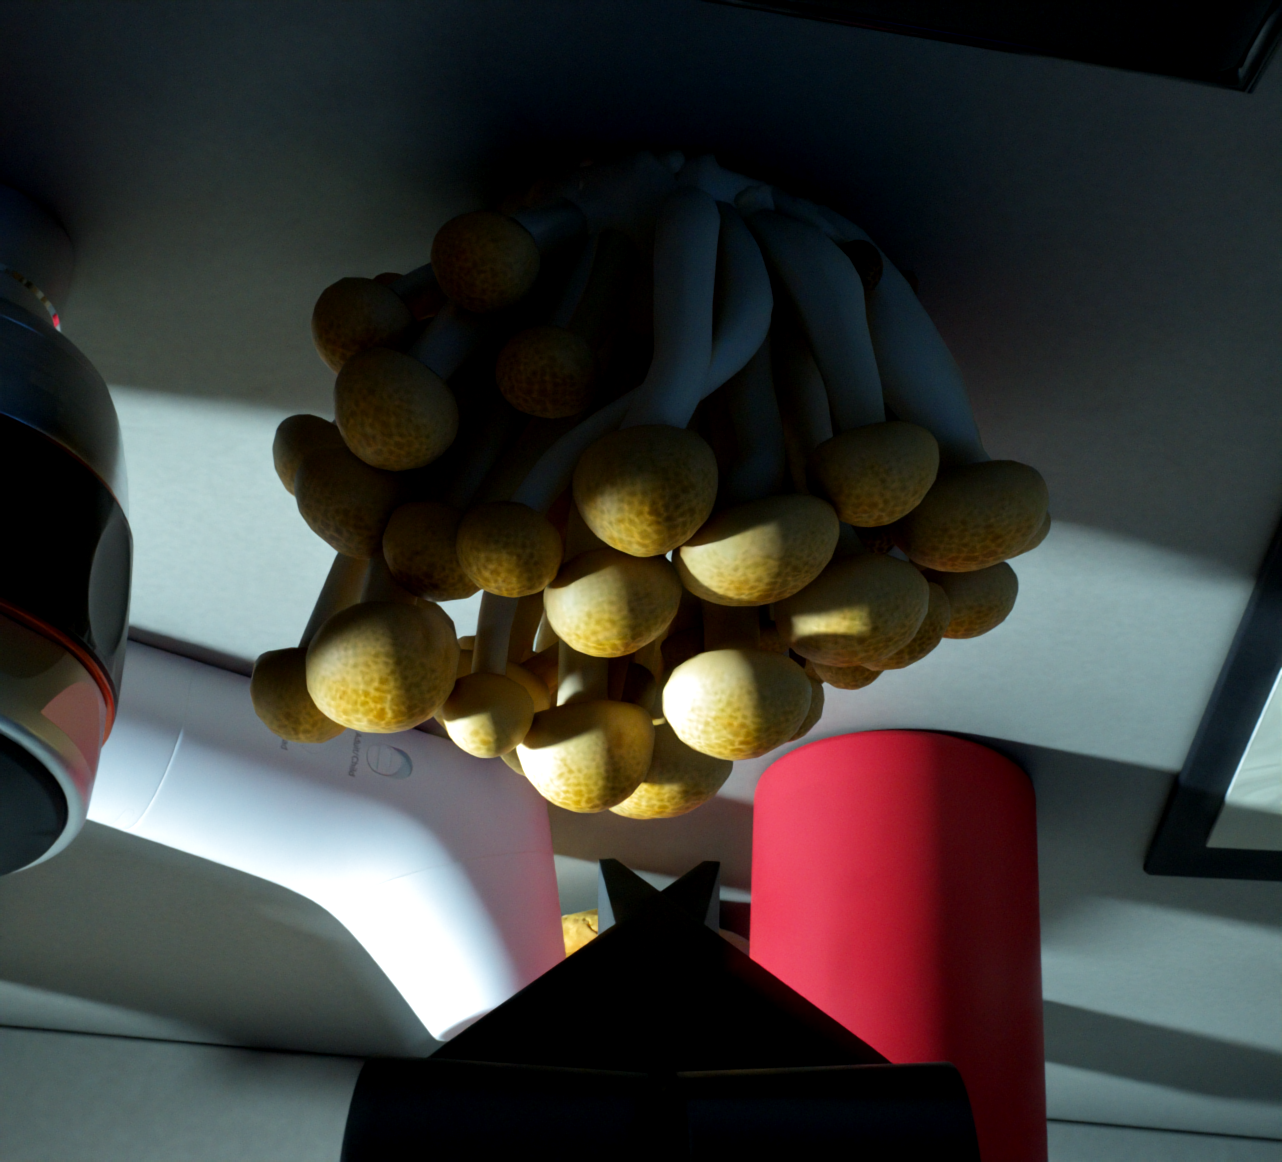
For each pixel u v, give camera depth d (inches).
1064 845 20.78
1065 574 17.38
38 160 14.35
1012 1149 17.94
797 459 13.62
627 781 13.44
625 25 13.22
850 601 13.16
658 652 15.56
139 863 21.96
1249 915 21.69
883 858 18.72
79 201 14.63
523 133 13.96
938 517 13.40
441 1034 19.73
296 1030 24.95
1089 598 17.62
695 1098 7.15
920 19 11.31
